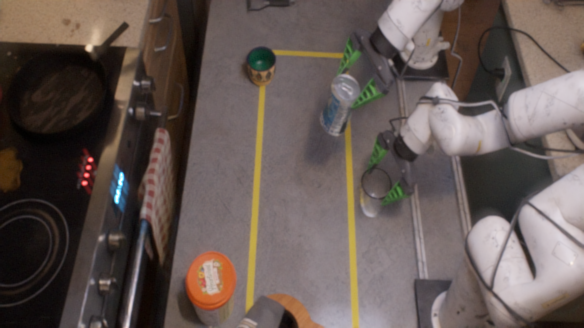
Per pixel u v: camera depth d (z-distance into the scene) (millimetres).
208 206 1410
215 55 1695
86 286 1203
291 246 1357
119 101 1484
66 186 1338
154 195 1514
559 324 2174
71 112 1452
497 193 1853
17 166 1364
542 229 930
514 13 1733
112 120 1449
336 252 1352
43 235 1266
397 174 1481
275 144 1522
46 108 1456
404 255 1354
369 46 1172
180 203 2412
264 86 1634
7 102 1406
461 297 1099
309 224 1392
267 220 1394
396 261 1345
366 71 1679
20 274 1214
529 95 1046
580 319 2048
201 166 1475
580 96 973
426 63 1653
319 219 1400
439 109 1183
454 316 1149
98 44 1604
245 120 1563
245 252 1345
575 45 1664
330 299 1287
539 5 1757
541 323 2173
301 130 1551
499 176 1840
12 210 1298
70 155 1387
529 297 917
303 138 1536
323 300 1286
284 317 1159
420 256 1331
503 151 1811
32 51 1574
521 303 925
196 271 1191
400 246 1367
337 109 1214
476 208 2051
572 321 2062
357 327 1254
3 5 1679
